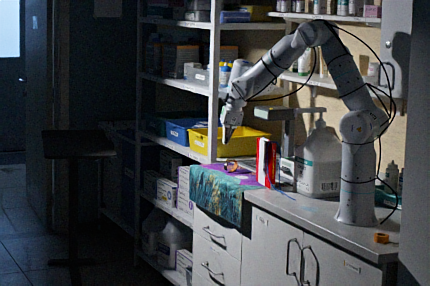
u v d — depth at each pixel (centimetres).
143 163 501.5
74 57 555.1
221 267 366.1
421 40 244.3
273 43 426.3
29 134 641.6
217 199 359.8
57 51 553.2
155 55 466.1
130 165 515.1
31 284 470.1
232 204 347.7
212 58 391.1
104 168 562.8
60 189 561.6
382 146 345.3
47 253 525.9
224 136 348.7
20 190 691.3
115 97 569.1
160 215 490.7
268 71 313.6
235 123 345.4
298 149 333.4
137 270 495.0
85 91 560.9
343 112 370.7
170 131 449.6
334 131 377.8
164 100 564.8
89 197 571.6
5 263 505.9
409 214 251.9
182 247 460.0
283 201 322.2
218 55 391.0
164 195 457.4
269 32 429.7
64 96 554.4
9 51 839.5
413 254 250.7
